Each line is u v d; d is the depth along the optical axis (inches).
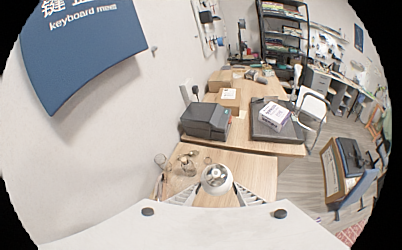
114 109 9.25
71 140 5.44
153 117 14.52
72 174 5.20
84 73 4.54
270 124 15.16
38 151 2.42
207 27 25.69
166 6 11.34
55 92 2.93
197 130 18.05
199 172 15.03
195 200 12.30
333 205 12.89
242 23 36.32
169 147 18.58
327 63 34.34
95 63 5.06
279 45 46.98
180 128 21.20
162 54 13.93
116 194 9.38
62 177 4.21
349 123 28.86
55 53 2.05
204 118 16.28
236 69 39.41
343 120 33.67
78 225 3.96
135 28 6.94
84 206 5.50
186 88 18.92
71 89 3.96
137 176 12.49
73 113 5.50
